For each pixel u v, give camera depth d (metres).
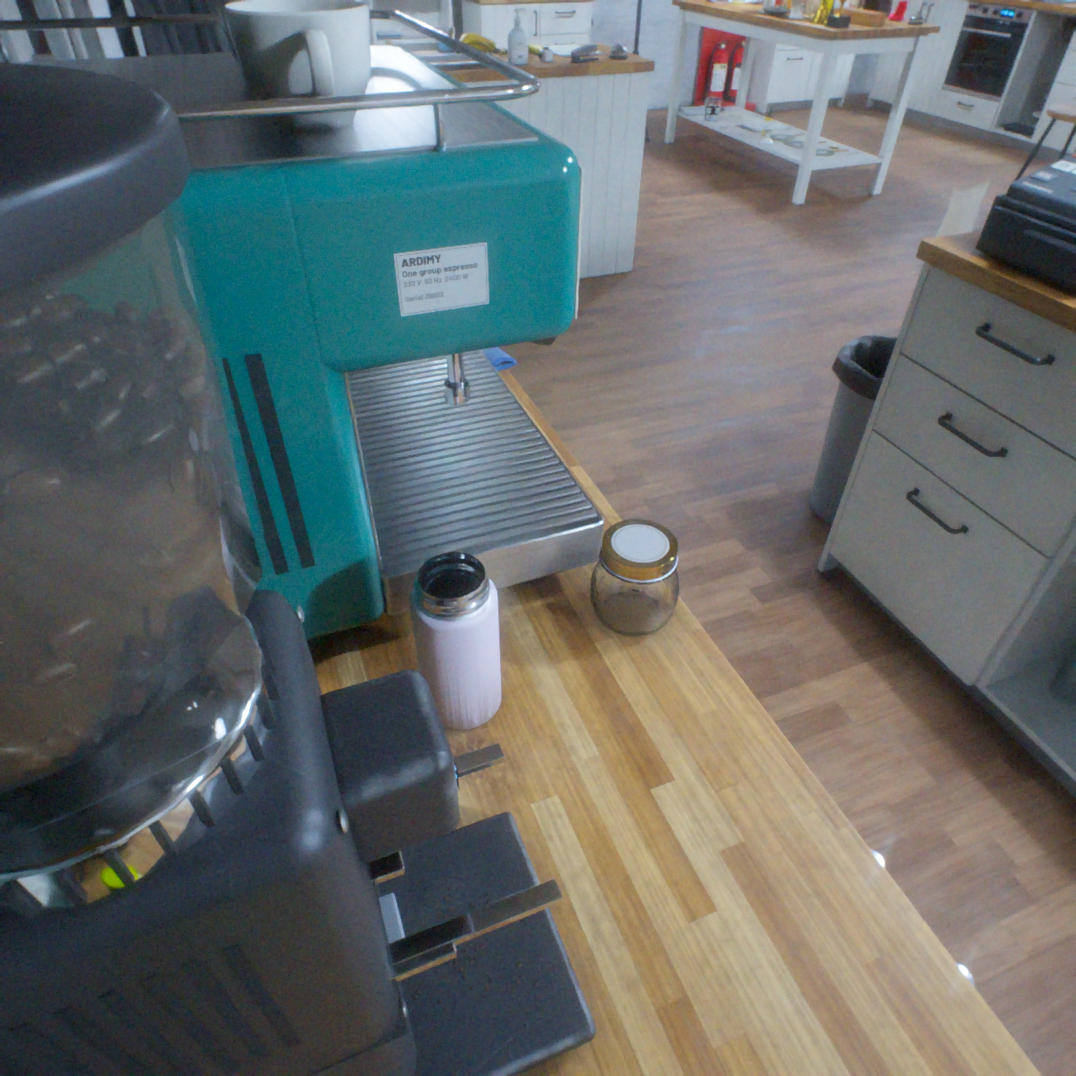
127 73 0.618
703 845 0.533
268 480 0.516
